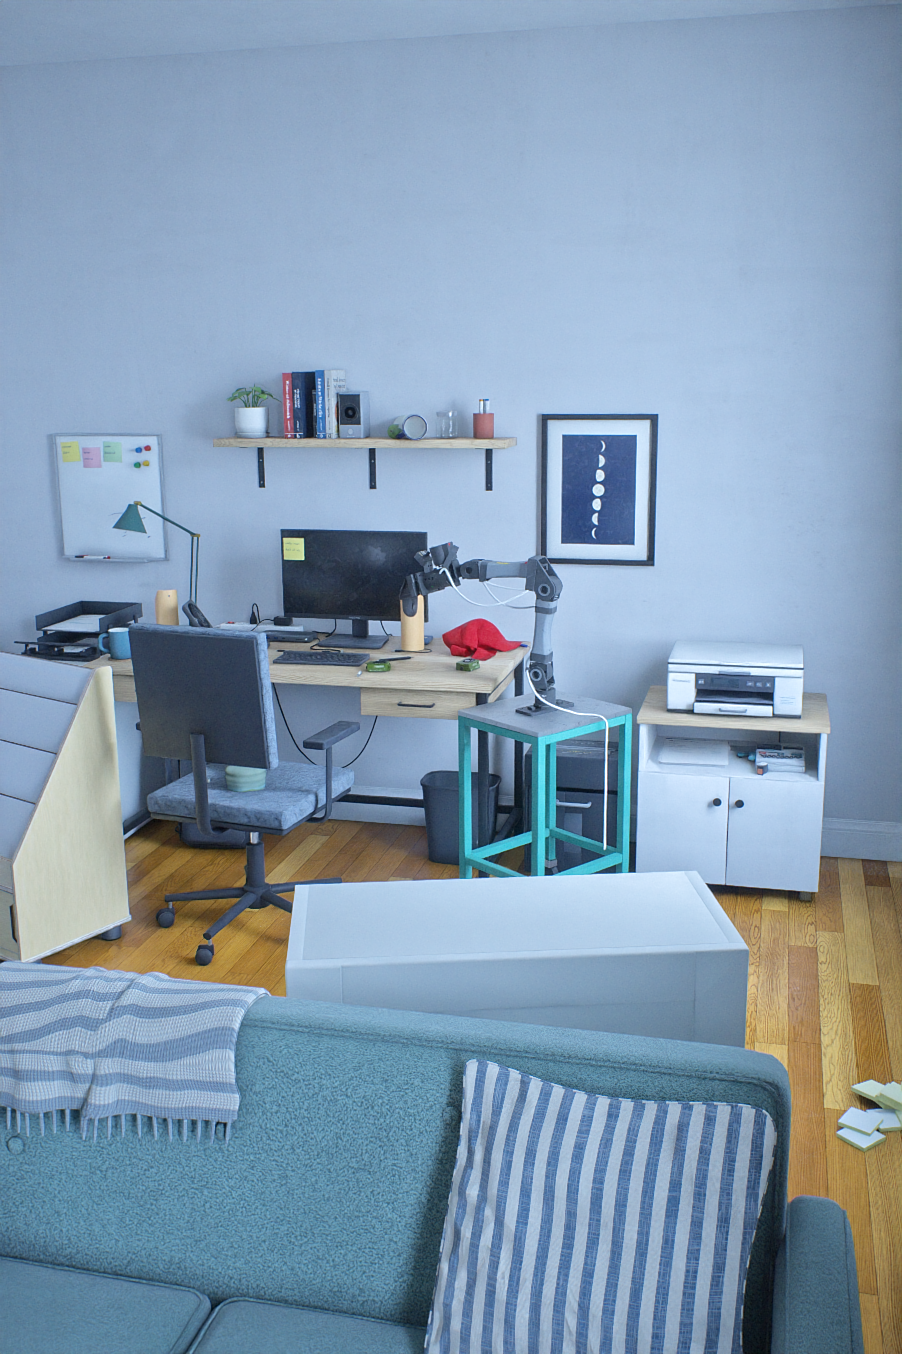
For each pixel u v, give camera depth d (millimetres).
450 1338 1680
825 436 4386
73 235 4853
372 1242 1846
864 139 4158
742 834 4257
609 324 4470
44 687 4061
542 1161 1647
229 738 3720
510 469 4663
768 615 4563
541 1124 1677
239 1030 1892
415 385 4676
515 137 4406
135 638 3730
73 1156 1956
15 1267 1934
